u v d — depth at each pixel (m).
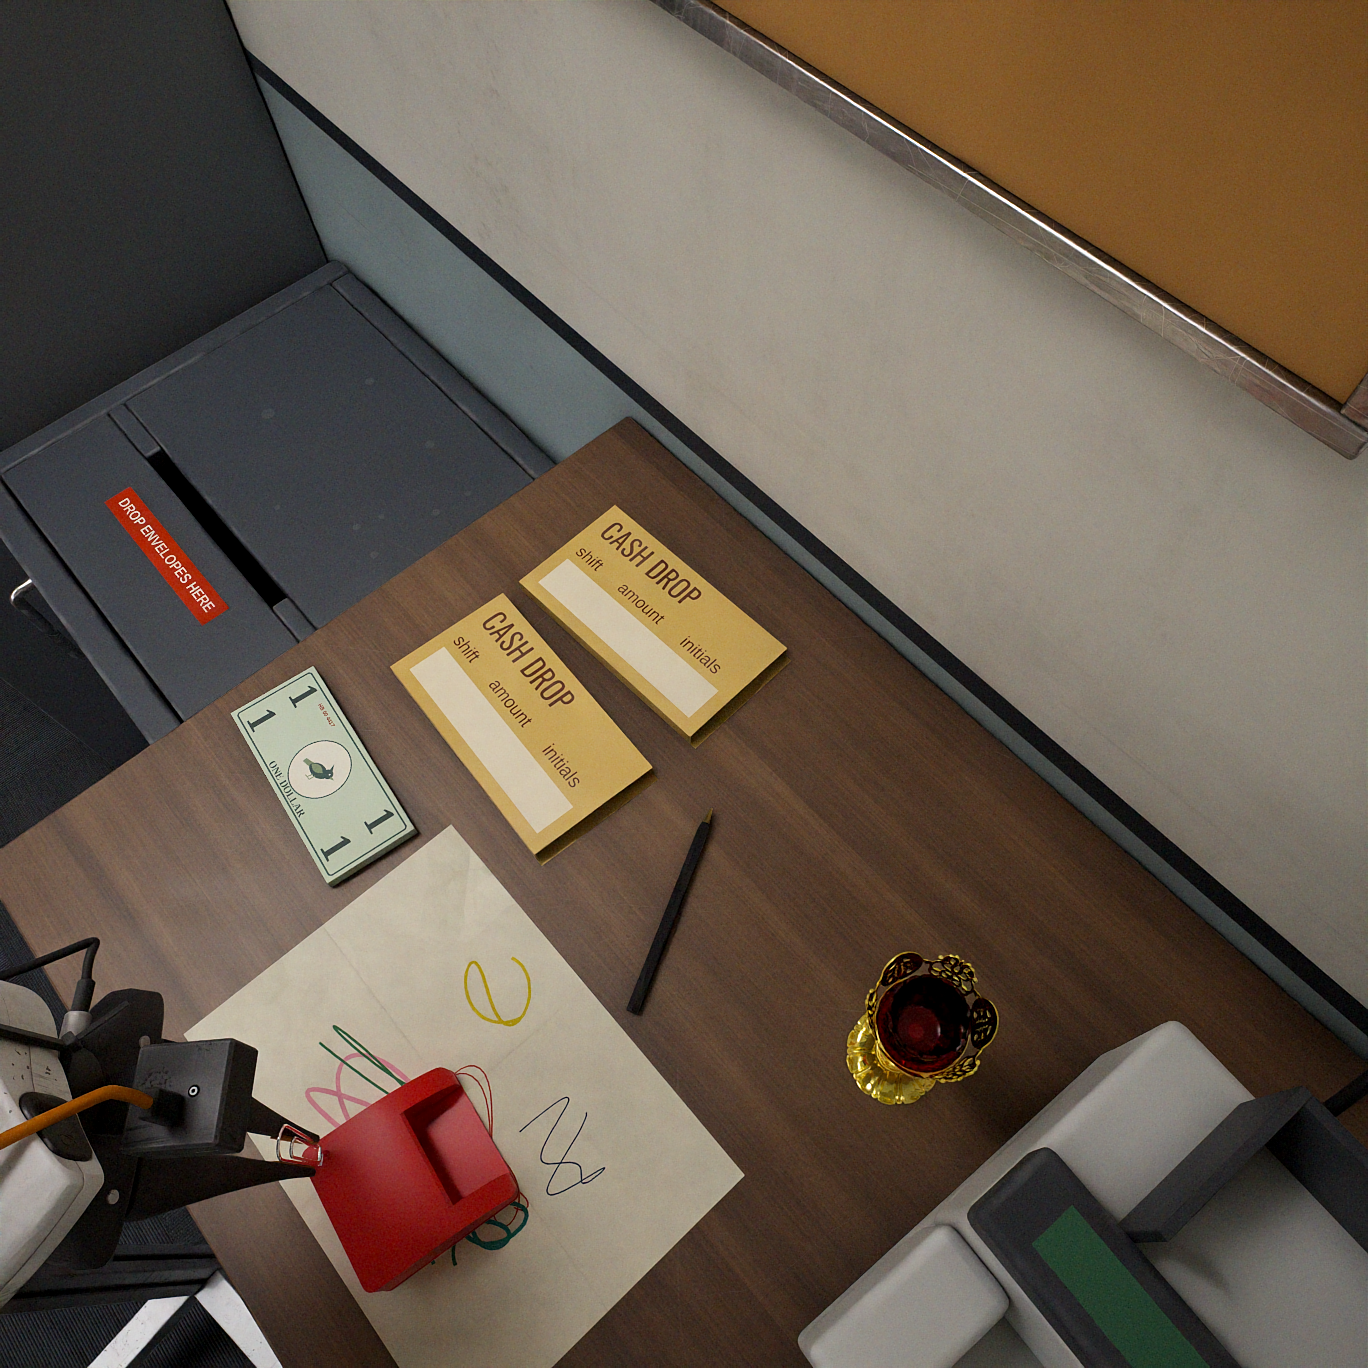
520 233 0.856
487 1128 0.652
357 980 0.695
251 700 0.790
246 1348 1.262
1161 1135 0.526
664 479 0.873
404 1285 0.615
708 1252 0.619
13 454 1.135
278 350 1.193
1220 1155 0.475
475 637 0.795
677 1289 0.611
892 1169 0.636
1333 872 0.576
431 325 1.164
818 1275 0.612
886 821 0.735
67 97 1.000
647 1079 0.662
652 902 0.713
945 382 0.572
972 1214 0.496
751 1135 0.647
